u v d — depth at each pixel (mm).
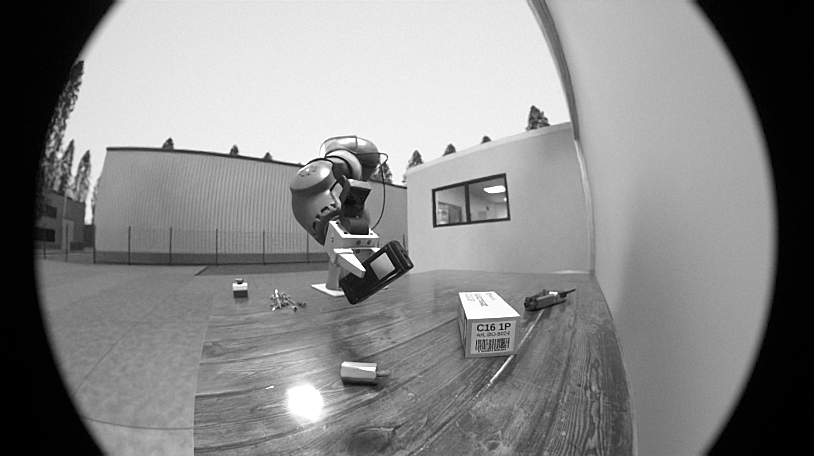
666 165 102
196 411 128
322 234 384
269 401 206
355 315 647
